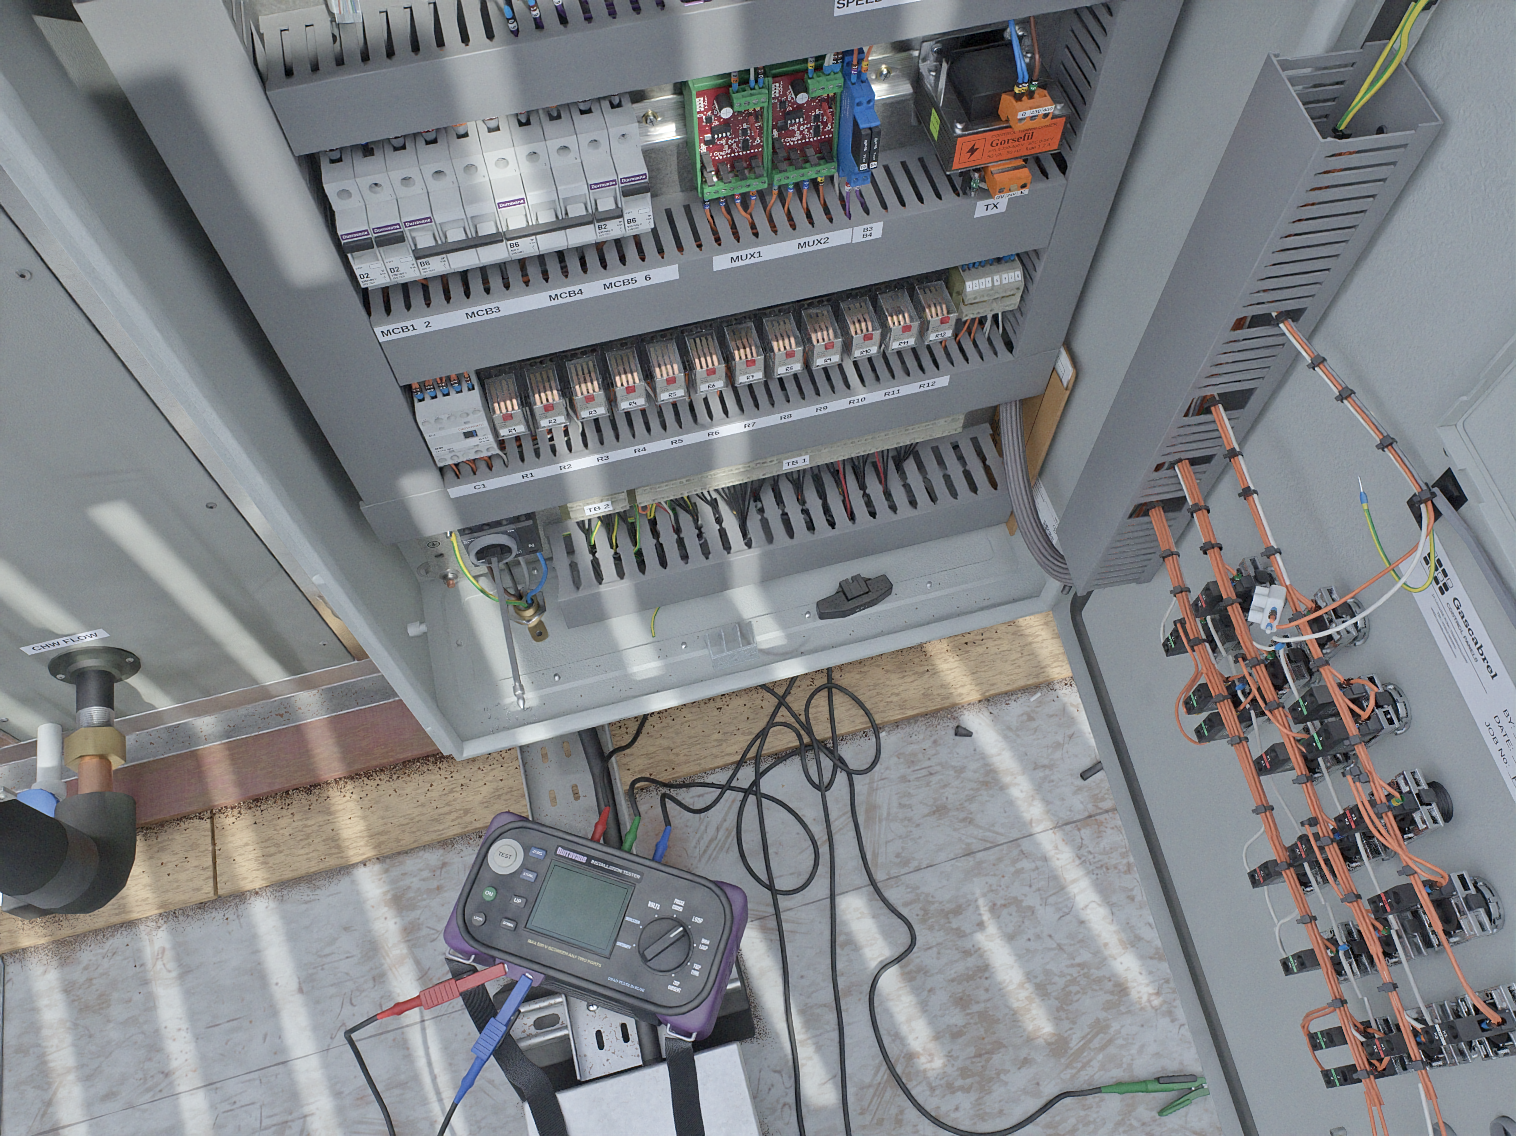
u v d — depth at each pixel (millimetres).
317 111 567
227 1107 1172
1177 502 822
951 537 1152
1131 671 982
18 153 419
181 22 511
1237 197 572
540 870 1071
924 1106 1167
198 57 527
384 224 631
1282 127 524
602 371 848
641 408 927
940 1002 1214
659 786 1328
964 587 1125
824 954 1238
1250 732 756
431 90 574
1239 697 749
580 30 570
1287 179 527
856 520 1066
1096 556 838
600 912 1052
